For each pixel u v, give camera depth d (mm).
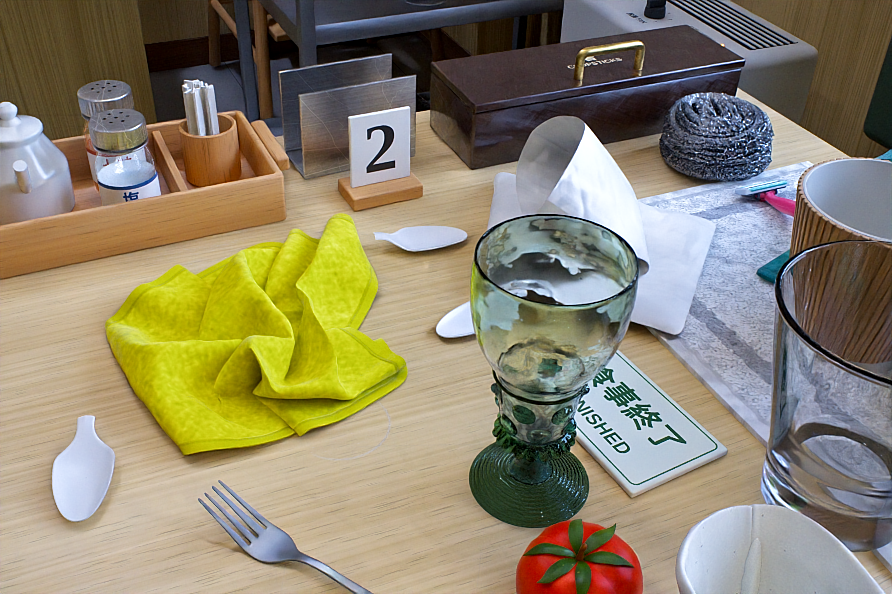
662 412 569
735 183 794
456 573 478
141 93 1983
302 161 805
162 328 621
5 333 617
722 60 857
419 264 694
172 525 497
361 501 514
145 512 503
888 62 1292
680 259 685
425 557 486
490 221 713
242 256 638
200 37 2679
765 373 602
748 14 1471
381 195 750
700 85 859
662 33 905
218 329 603
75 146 750
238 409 565
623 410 570
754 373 602
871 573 486
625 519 510
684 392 592
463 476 531
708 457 541
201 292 636
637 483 524
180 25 2639
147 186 687
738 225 742
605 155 690
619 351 614
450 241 713
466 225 738
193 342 574
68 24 1846
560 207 655
